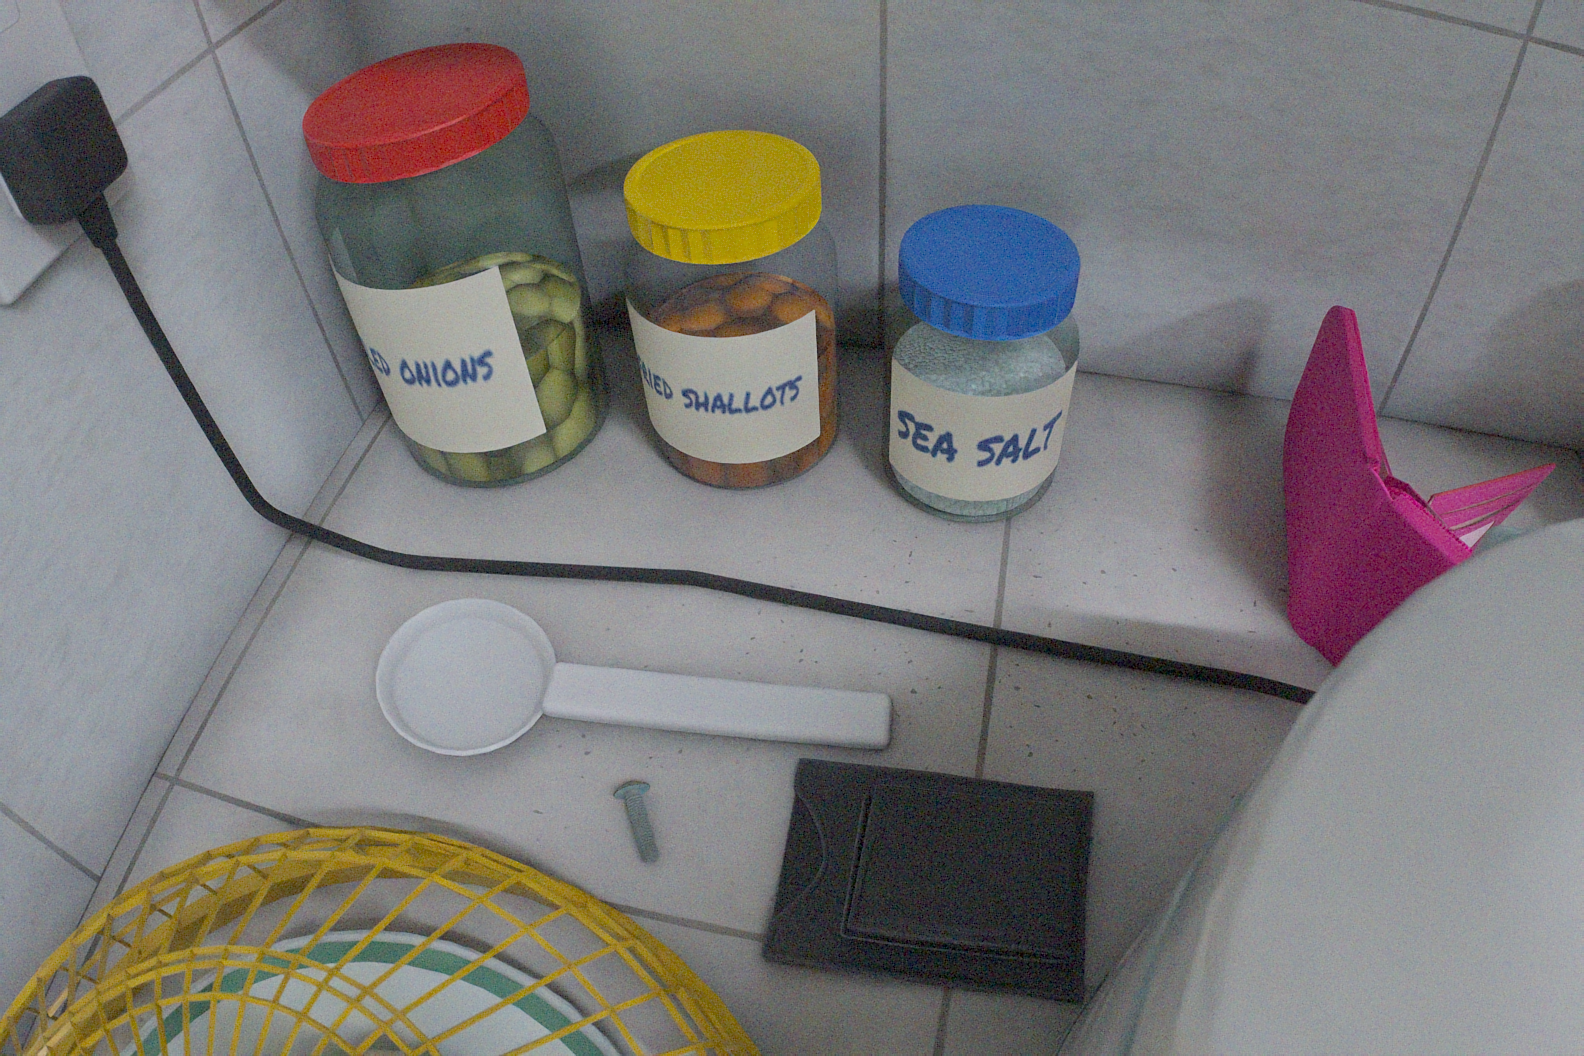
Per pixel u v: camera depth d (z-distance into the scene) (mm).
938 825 313
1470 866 106
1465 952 99
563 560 410
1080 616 383
